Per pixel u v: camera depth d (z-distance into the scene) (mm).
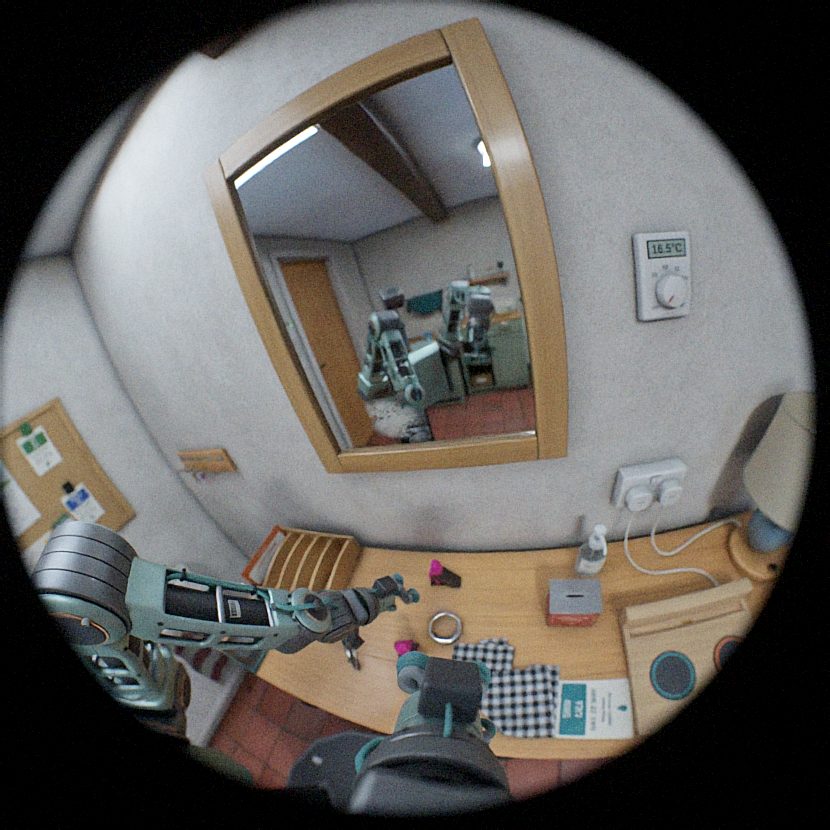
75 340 609
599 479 459
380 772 50
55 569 90
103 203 411
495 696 315
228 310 487
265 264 407
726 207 180
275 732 671
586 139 216
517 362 387
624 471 421
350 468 578
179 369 627
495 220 300
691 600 273
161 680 184
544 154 245
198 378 618
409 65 200
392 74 211
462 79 201
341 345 450
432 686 95
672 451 385
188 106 269
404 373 446
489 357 396
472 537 636
